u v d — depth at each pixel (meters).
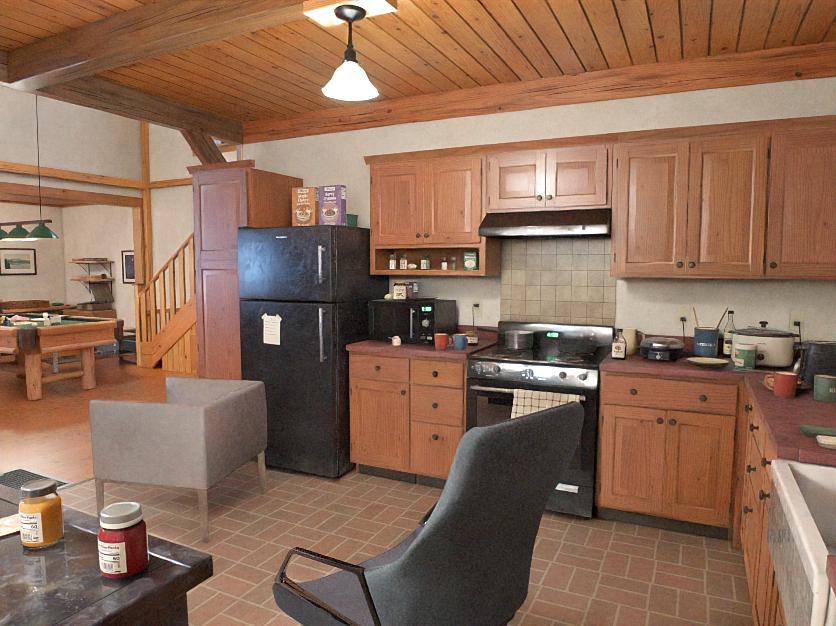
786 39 2.938
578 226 3.176
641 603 2.366
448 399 3.453
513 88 3.730
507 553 1.386
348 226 3.735
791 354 2.825
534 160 3.381
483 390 3.309
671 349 3.076
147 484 2.935
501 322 3.847
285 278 3.741
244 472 3.902
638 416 2.970
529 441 1.226
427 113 4.020
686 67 3.267
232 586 2.495
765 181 2.862
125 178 8.672
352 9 2.121
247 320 3.918
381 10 2.164
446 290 4.076
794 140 2.790
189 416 2.832
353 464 3.909
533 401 3.113
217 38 2.534
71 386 6.628
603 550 2.825
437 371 3.471
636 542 2.904
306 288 3.671
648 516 3.076
